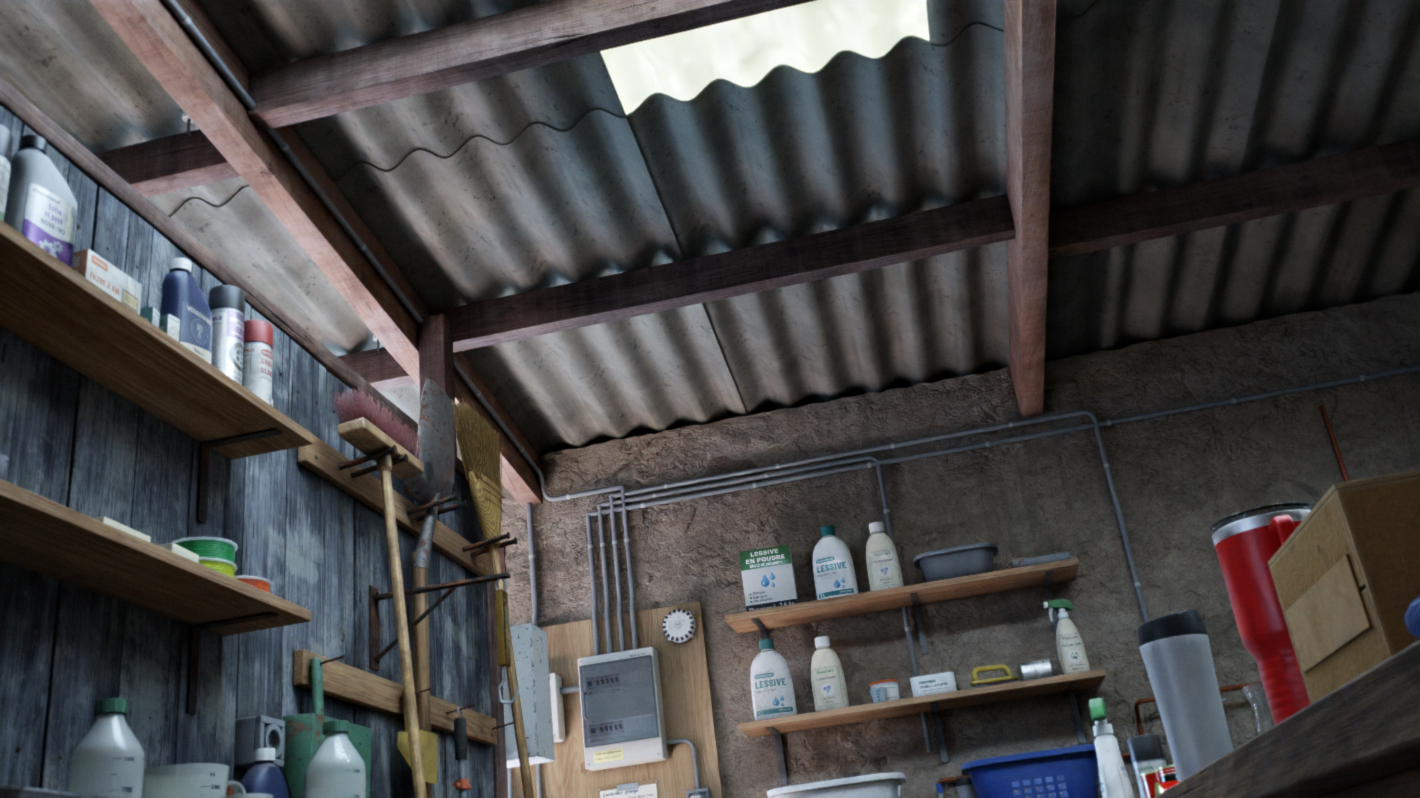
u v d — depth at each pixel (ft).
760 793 14.395
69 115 10.715
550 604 15.784
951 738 14.200
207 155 10.712
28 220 5.717
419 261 13.027
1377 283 15.087
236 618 6.926
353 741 7.946
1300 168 12.556
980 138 12.177
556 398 15.534
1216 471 14.688
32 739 5.621
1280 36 11.213
